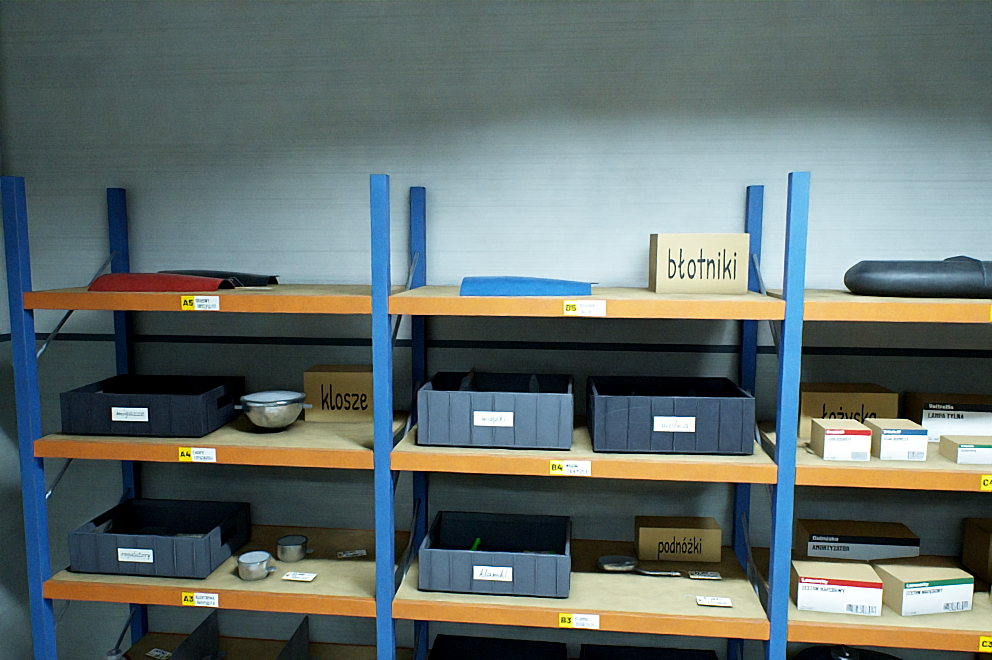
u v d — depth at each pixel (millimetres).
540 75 2315
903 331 2287
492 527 2332
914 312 1786
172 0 2410
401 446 2025
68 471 2638
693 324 2352
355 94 2382
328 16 2364
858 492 2356
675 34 2260
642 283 2354
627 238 2343
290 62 2393
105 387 2304
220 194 2466
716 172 2293
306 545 2283
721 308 1832
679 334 2360
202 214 2480
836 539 2168
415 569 2210
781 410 1843
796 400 1836
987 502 2318
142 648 2535
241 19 2394
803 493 2375
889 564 2040
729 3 2234
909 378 2301
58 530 2668
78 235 2534
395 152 2390
